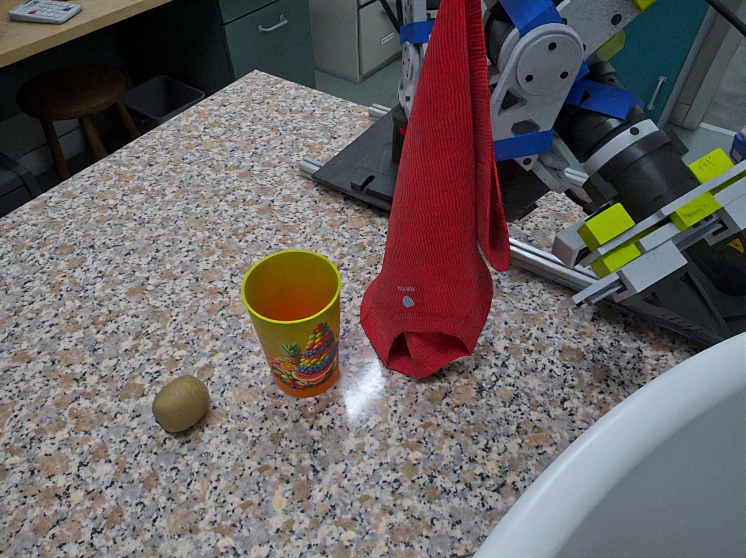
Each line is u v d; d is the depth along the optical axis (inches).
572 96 15.39
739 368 3.53
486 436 18.64
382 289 19.47
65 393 19.86
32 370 20.55
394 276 18.12
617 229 14.74
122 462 18.05
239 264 24.39
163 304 22.79
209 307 22.67
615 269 14.99
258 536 16.43
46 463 18.04
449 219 15.88
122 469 17.88
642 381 20.13
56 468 17.92
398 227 17.00
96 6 54.89
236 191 28.04
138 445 18.46
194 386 18.09
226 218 26.57
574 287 23.10
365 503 17.10
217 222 26.37
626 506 4.54
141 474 17.77
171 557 16.04
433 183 15.26
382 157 27.62
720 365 3.52
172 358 20.91
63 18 51.87
